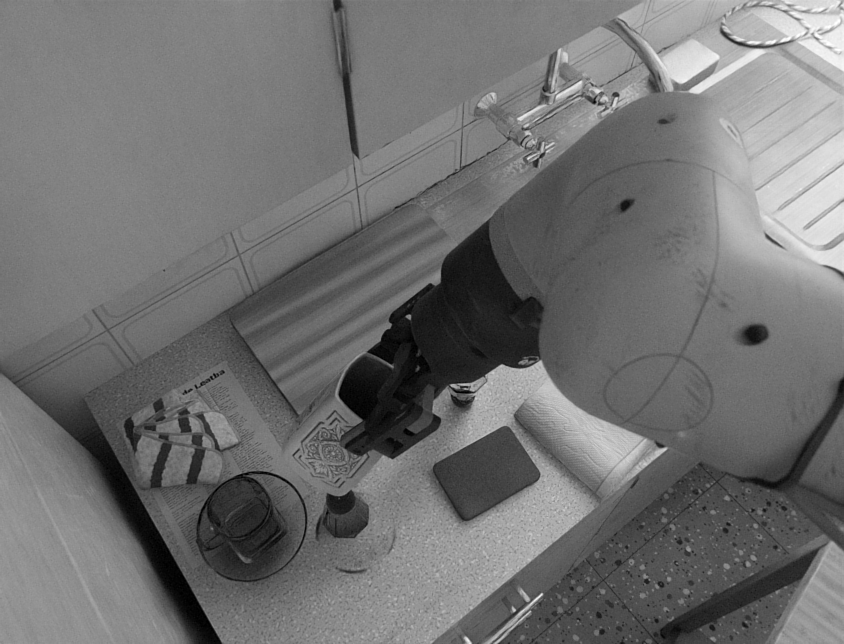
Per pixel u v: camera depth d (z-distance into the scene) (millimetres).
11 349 431
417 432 526
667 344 291
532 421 982
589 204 356
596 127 429
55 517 654
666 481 1533
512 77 1135
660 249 300
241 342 1071
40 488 666
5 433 669
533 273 442
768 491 1858
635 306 291
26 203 368
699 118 397
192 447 956
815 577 931
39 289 412
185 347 1068
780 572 1109
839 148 1250
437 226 1151
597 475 937
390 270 1110
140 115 373
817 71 1340
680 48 1323
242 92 403
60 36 320
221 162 430
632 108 415
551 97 1110
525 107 1118
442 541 920
